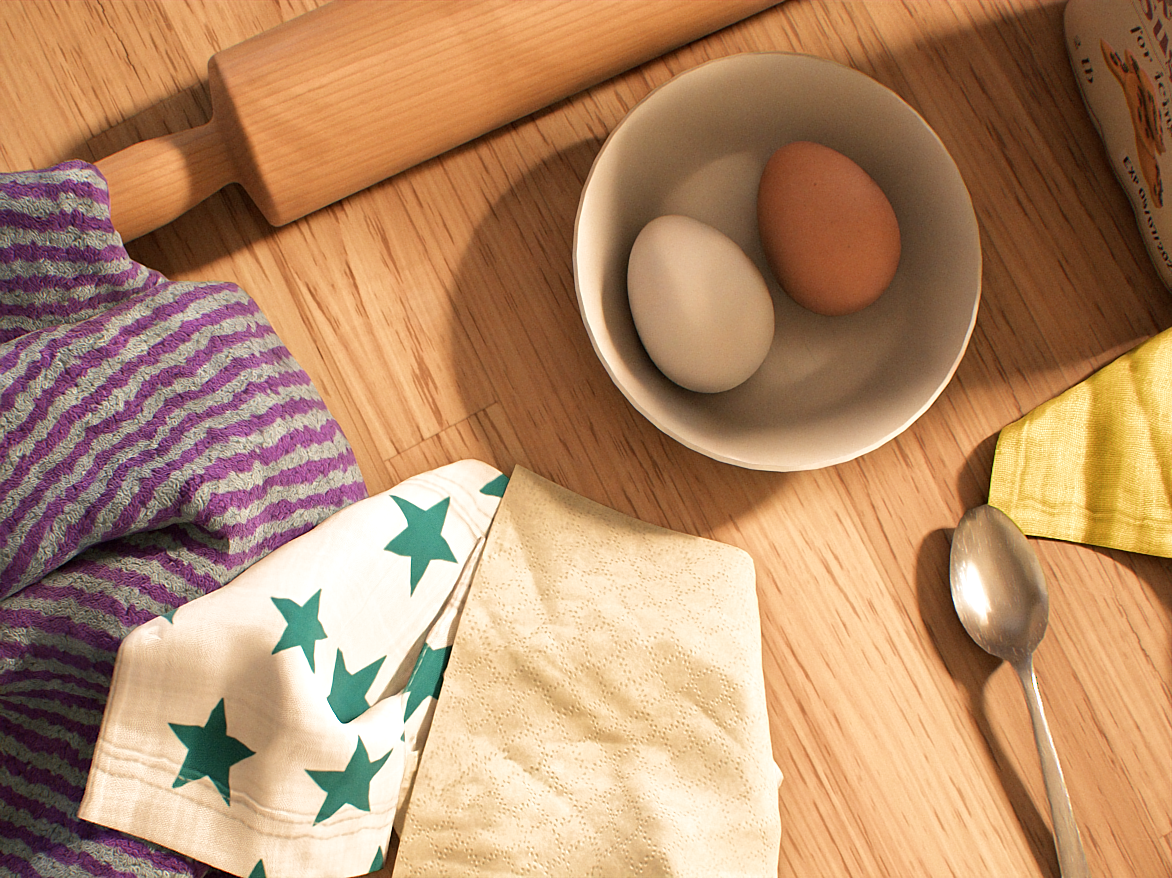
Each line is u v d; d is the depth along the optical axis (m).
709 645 0.929
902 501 0.960
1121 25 0.919
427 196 0.979
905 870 0.938
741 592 0.943
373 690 0.936
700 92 0.953
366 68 0.929
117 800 0.909
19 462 0.911
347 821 0.916
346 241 0.976
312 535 0.913
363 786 0.911
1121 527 0.953
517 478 0.956
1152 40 0.898
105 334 0.915
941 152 0.944
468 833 0.928
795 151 0.941
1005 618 0.949
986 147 0.983
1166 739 0.946
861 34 0.990
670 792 0.926
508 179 0.980
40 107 0.985
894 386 0.943
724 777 0.926
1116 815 0.941
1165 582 0.955
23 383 0.908
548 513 0.953
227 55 0.939
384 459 0.962
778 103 0.960
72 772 0.925
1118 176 0.969
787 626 0.952
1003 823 0.940
